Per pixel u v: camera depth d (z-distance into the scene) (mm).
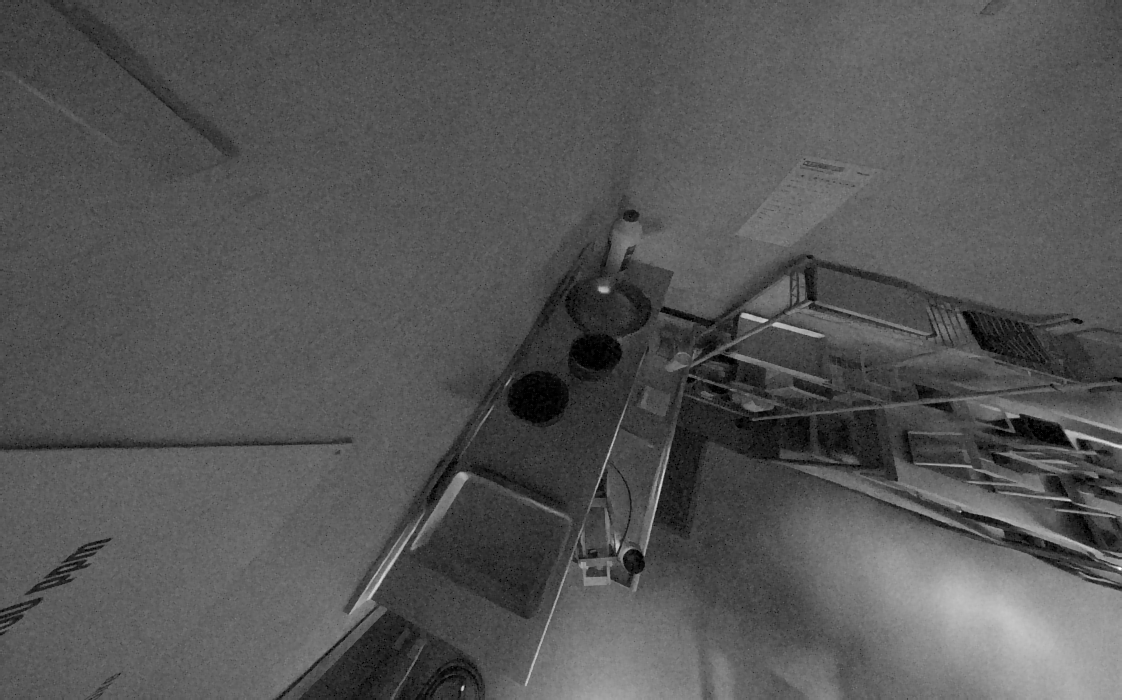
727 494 1741
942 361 1087
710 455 1868
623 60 410
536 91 250
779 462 1629
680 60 588
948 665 1361
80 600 113
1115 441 1116
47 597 104
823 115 585
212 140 95
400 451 307
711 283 1156
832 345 1235
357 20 116
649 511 935
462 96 180
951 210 652
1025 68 452
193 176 95
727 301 1221
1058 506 997
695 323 1398
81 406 94
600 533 537
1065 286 709
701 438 1920
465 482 426
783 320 1202
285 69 103
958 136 544
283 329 142
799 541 1619
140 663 146
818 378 1067
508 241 326
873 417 1278
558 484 469
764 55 540
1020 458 855
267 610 222
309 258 139
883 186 657
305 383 166
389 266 185
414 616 374
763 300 1137
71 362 88
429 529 384
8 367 79
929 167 599
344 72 120
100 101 73
